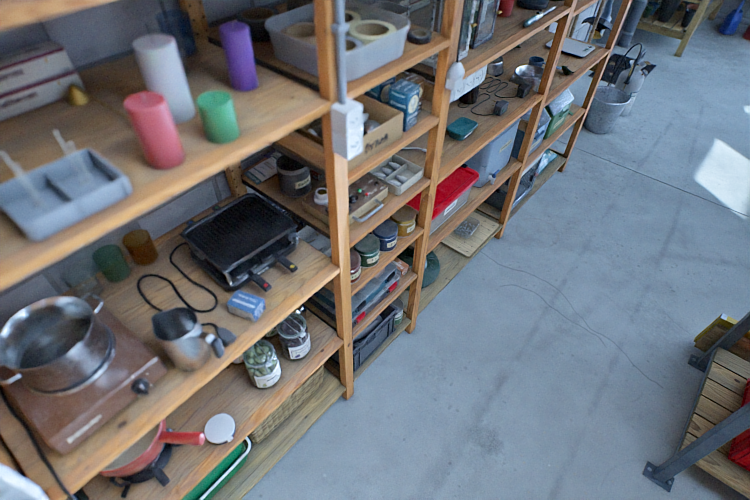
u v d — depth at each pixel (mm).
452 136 1701
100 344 983
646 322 2223
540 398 1941
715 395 1772
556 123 2456
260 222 1273
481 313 2242
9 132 824
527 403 1924
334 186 1083
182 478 1261
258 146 828
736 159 3198
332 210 1149
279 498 1656
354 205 1316
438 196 1807
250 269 1224
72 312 1038
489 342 2128
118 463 1175
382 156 1180
